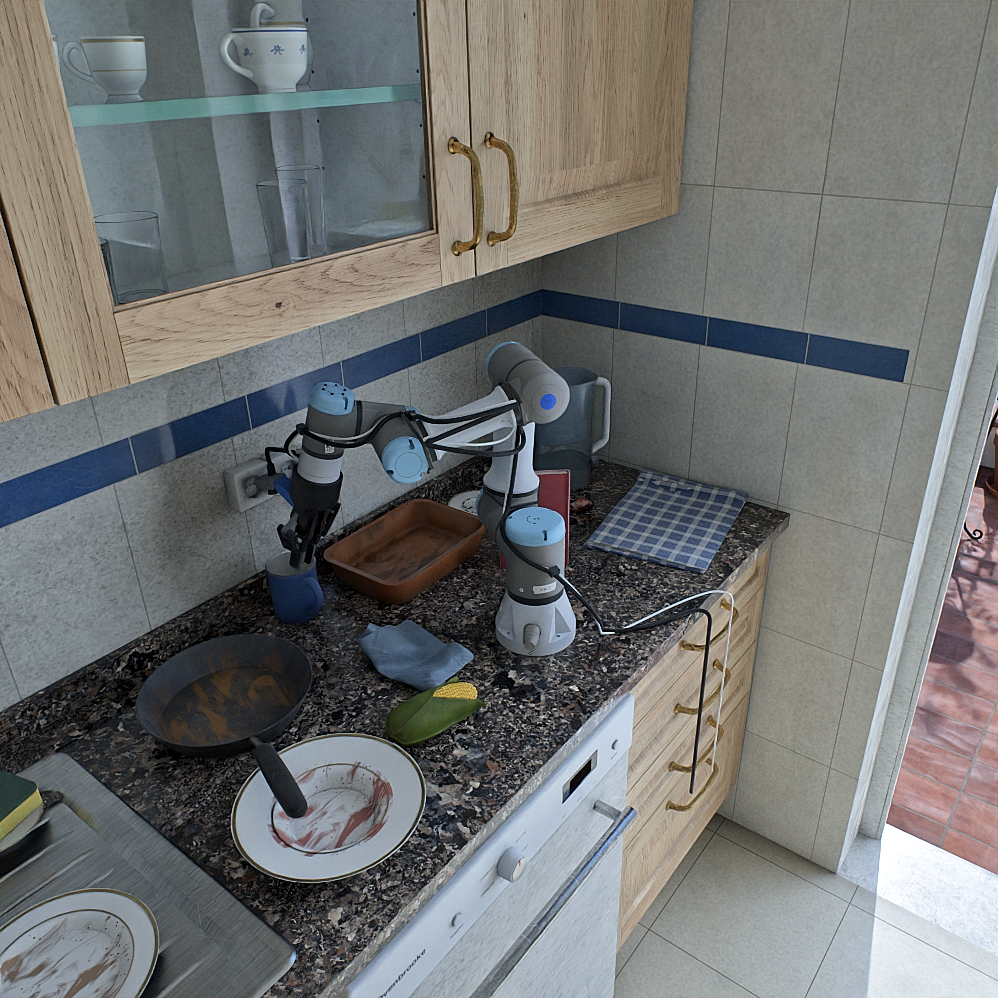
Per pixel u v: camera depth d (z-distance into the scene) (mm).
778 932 1888
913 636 1836
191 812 1067
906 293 1442
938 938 1867
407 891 961
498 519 1346
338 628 1401
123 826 1047
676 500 1758
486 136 1134
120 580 1261
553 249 1326
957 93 1292
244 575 1446
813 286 1533
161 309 837
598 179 1383
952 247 1374
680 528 1656
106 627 1264
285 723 1169
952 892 1967
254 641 1313
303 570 1451
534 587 1290
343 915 936
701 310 1684
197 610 1367
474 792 1086
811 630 1807
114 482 1209
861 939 1869
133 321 818
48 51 697
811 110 1426
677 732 1618
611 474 1883
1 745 1162
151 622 1324
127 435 1207
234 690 1262
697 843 2102
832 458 1634
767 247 1557
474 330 1752
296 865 955
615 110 1359
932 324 1436
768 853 2072
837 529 1683
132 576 1275
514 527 1268
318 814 1053
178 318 854
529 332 1908
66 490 1157
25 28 680
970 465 1632
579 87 1269
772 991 1771
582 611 1429
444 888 1016
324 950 900
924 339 1452
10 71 680
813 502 1693
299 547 1322
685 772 1633
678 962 1831
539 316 1922
